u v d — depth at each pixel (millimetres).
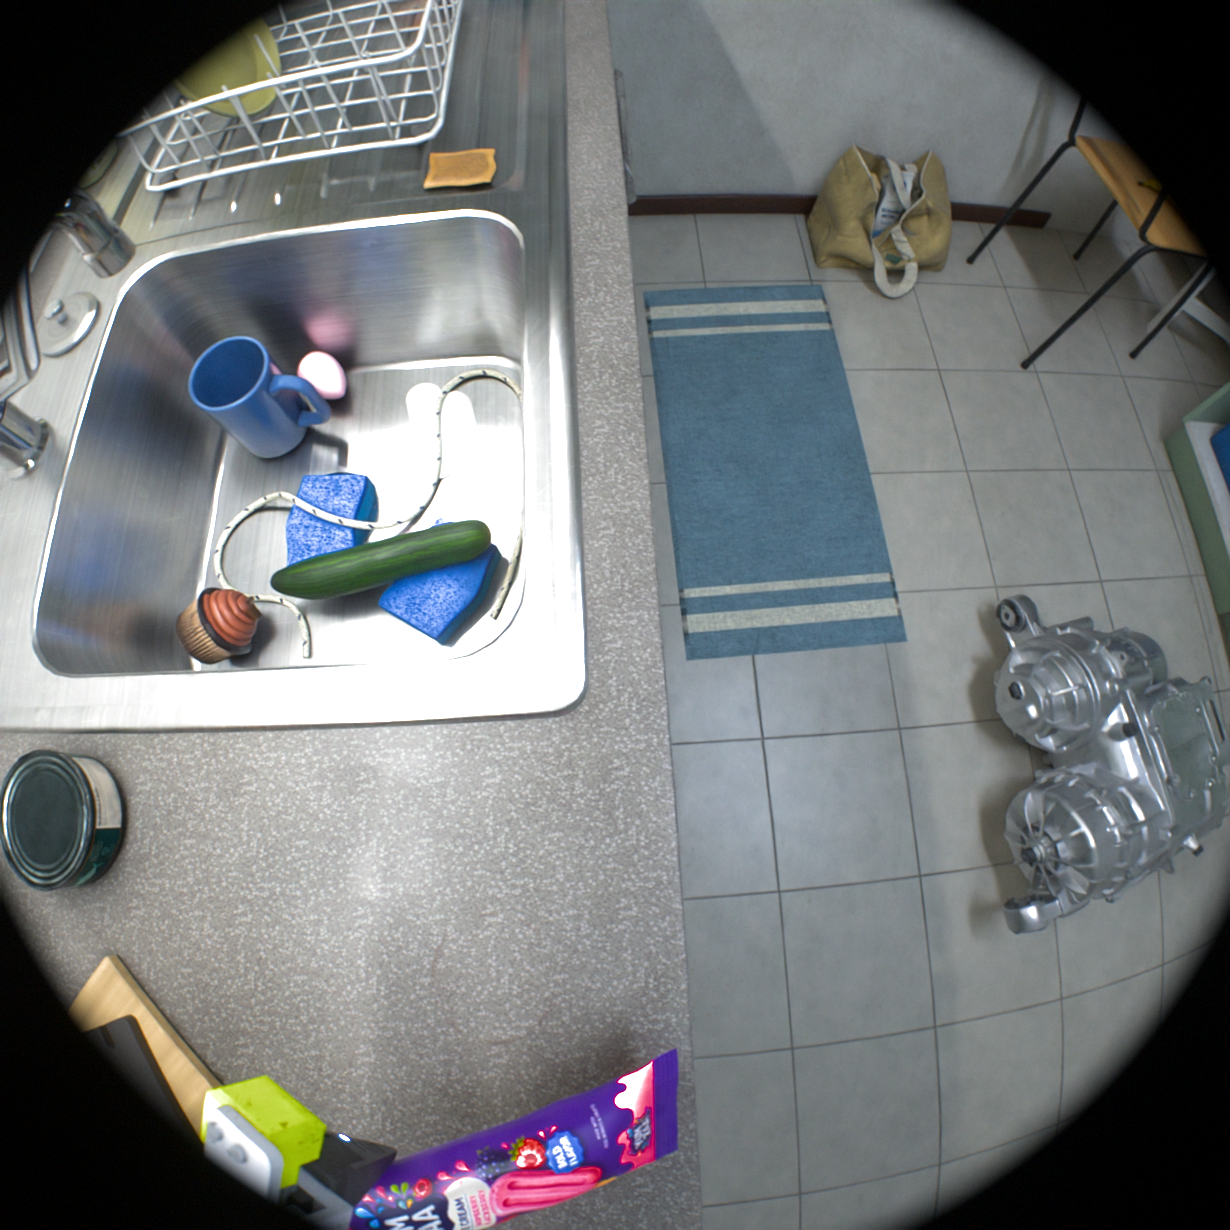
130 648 456
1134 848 908
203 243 458
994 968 1103
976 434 1444
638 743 346
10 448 371
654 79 1275
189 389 500
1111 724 1014
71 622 400
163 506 505
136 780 338
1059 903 973
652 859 329
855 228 1453
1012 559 1350
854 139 1428
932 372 1496
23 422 377
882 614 1307
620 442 402
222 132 510
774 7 1107
